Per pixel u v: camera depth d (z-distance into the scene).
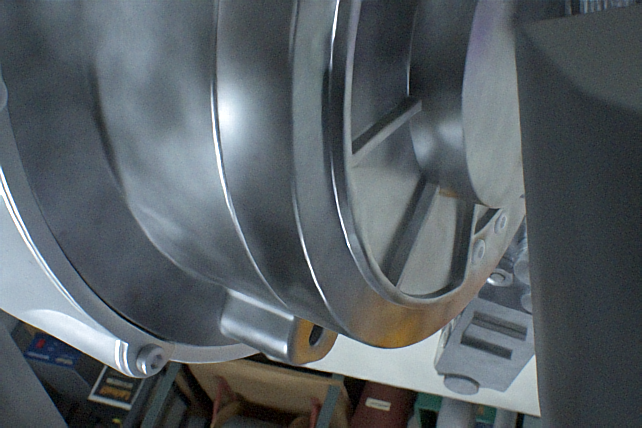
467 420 0.518
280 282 0.116
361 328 0.125
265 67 0.093
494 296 0.267
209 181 0.108
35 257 0.116
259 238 0.109
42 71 0.107
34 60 0.105
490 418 2.045
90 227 0.122
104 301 0.129
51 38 0.107
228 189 0.107
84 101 0.114
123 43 0.106
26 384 0.074
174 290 0.143
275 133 0.095
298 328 0.149
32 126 0.108
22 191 0.109
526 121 0.074
